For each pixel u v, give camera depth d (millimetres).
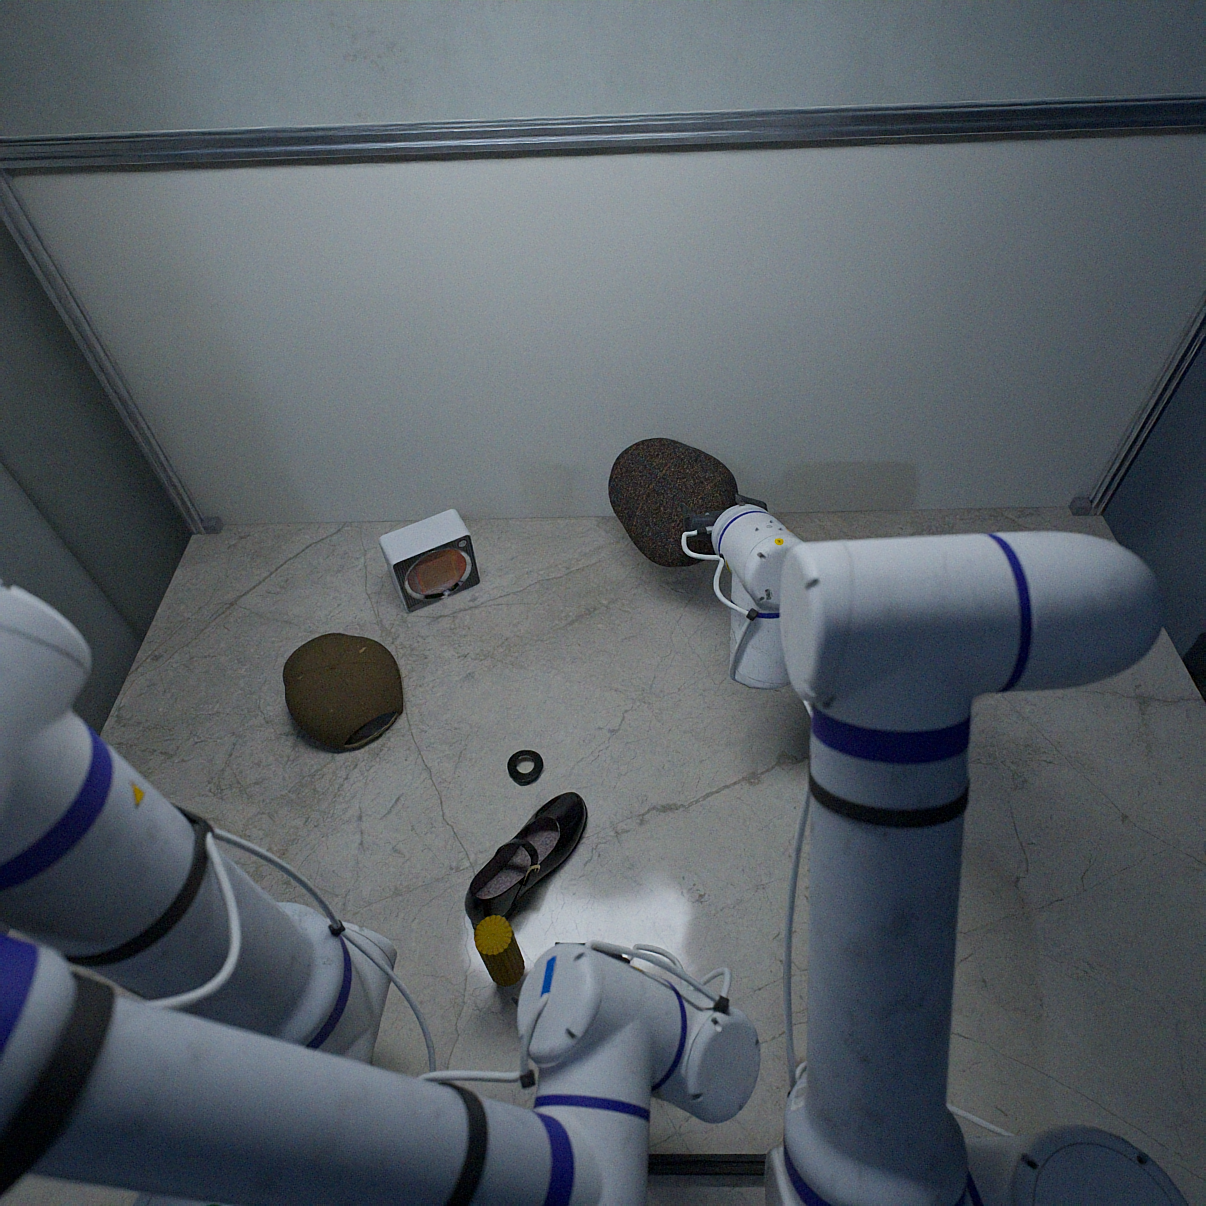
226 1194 463
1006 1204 722
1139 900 1183
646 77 1189
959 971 1130
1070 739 1354
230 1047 479
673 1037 735
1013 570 566
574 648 1510
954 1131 718
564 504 1704
